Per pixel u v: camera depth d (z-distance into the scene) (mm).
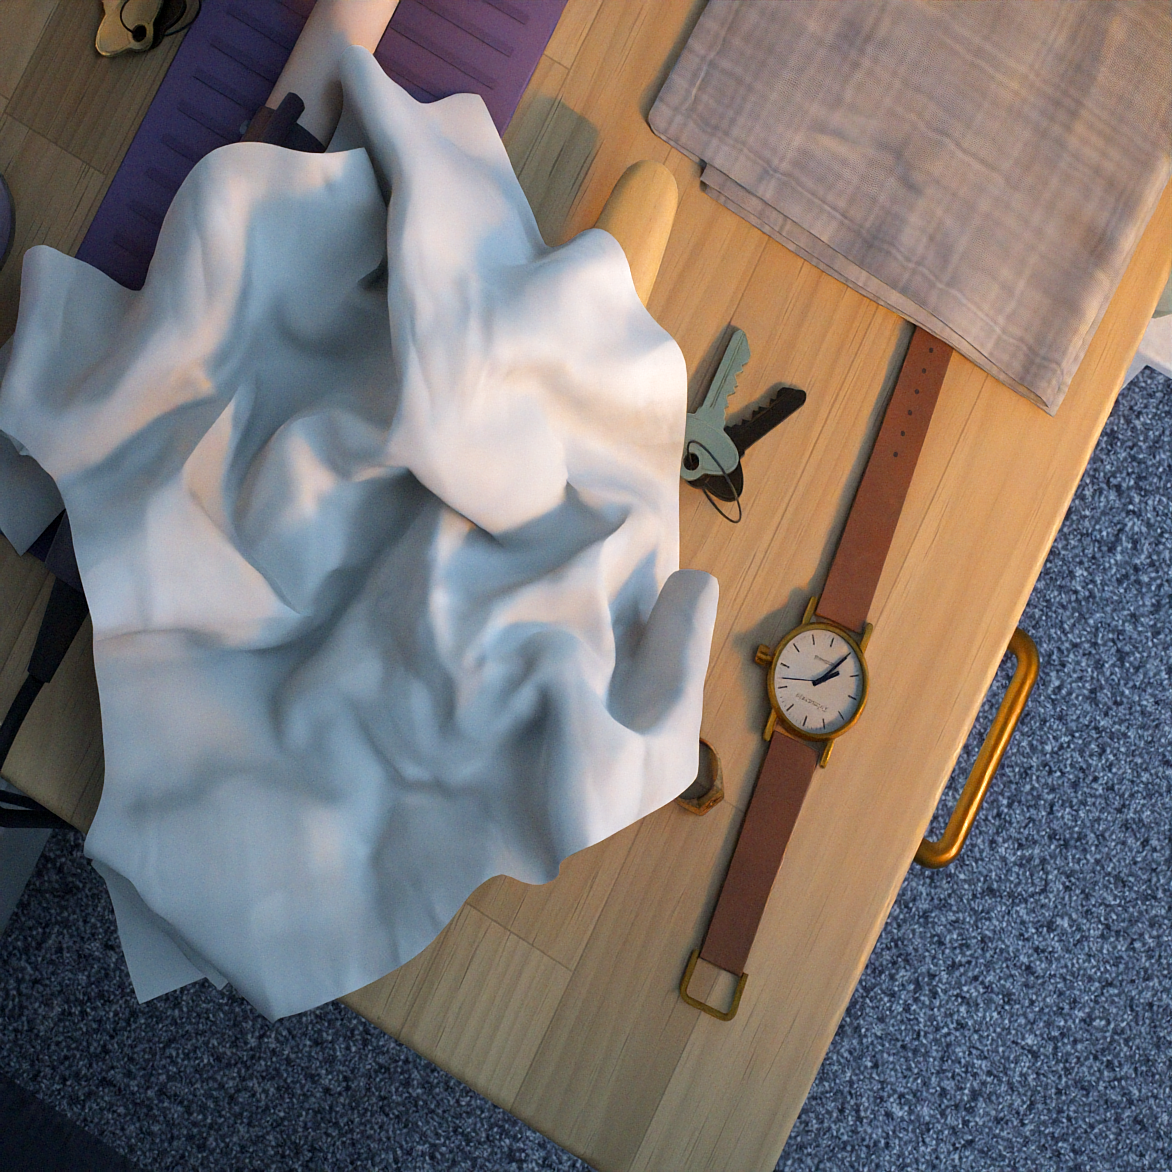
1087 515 1529
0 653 777
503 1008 760
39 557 778
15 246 793
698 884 764
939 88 788
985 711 1516
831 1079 1491
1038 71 788
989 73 788
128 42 794
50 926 1514
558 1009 760
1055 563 1526
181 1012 1505
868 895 762
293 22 797
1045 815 1507
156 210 790
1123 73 786
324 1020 1503
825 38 791
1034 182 783
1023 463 777
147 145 793
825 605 770
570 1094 757
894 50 790
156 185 792
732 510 777
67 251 793
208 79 795
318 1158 1493
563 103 795
